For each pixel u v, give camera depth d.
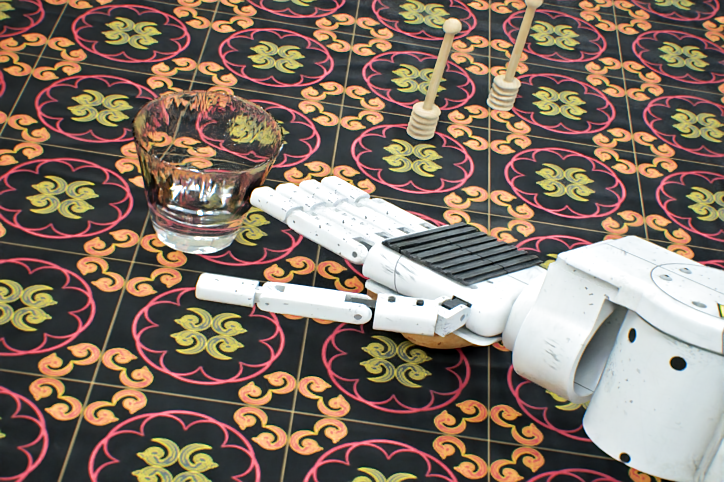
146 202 0.867
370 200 0.779
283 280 0.830
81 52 0.990
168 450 0.710
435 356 0.799
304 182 0.776
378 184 0.923
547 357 0.647
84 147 0.902
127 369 0.750
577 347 0.636
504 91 1.008
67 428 0.710
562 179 0.964
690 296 0.610
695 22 1.184
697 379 0.601
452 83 1.041
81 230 0.836
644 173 0.986
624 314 0.691
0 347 0.748
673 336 0.601
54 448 0.699
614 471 0.750
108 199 0.863
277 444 0.725
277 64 1.021
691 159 1.011
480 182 0.944
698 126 1.050
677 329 0.595
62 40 0.999
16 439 0.699
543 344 0.647
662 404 0.611
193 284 0.814
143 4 1.057
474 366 0.797
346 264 0.851
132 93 0.960
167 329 0.780
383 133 0.972
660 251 0.662
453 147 0.973
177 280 0.814
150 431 0.718
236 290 0.653
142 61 0.994
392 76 1.035
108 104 0.945
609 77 1.086
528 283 0.692
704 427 0.611
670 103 1.070
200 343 0.775
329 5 1.104
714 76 1.115
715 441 0.607
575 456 0.754
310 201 0.750
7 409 0.714
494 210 0.921
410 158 0.953
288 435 0.731
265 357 0.775
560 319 0.643
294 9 1.090
